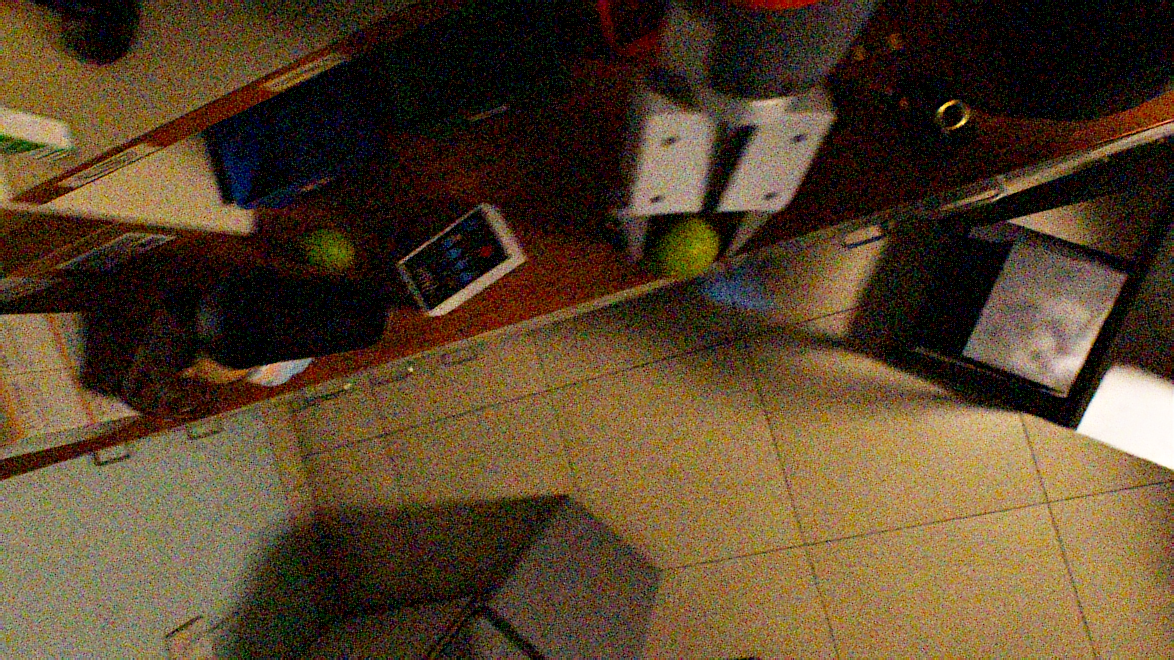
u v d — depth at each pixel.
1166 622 1.299
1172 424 0.617
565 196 0.683
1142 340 0.620
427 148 0.724
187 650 1.322
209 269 0.815
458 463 1.715
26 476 1.164
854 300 1.428
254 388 0.805
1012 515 1.364
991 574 1.381
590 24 0.666
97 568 1.235
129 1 0.461
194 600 1.409
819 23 0.235
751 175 0.355
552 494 1.646
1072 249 1.184
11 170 0.512
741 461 1.513
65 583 1.175
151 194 0.649
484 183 0.707
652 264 0.452
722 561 1.536
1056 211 1.315
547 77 0.679
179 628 1.358
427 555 1.754
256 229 0.786
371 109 0.721
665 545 1.572
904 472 1.418
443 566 1.743
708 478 1.536
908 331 1.302
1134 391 0.624
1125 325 0.629
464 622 1.033
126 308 0.856
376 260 0.749
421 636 1.507
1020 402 0.764
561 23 0.675
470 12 0.678
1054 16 0.475
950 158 0.582
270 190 0.772
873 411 1.428
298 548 1.746
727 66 0.262
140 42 0.470
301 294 0.601
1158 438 0.621
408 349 0.743
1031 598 1.362
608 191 0.670
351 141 0.747
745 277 1.489
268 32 0.440
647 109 0.309
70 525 1.211
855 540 1.452
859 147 0.603
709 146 0.329
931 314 1.253
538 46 0.679
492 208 0.686
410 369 1.131
